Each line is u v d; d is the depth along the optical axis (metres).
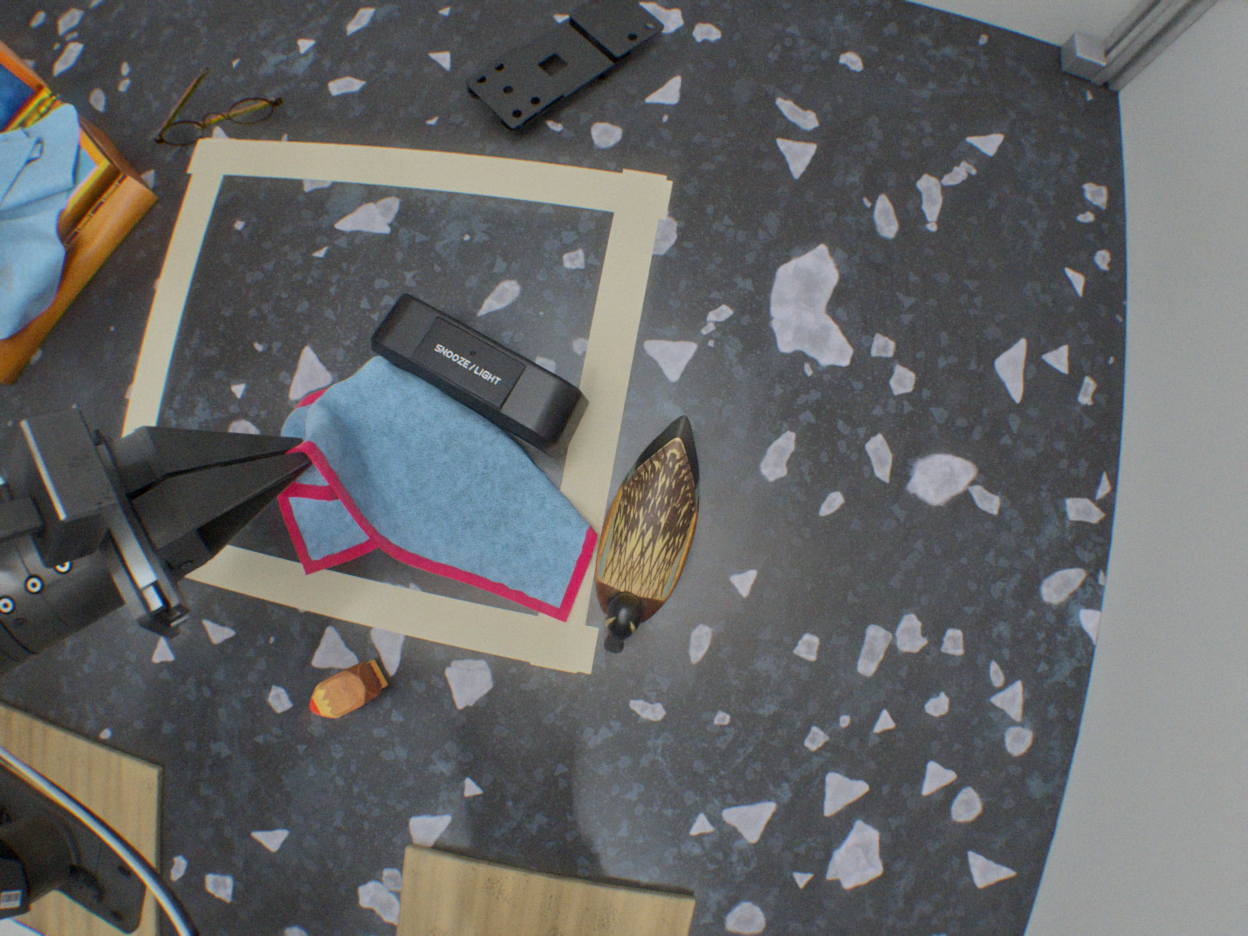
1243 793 0.282
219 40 0.490
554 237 0.473
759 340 0.467
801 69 0.484
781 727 0.448
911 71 0.485
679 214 0.475
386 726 0.448
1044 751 0.445
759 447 0.462
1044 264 0.472
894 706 0.448
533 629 0.453
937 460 0.461
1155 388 0.426
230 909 0.436
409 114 0.482
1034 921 0.426
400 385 0.432
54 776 0.434
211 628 0.453
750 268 0.471
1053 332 0.468
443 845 0.441
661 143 0.479
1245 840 0.270
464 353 0.388
